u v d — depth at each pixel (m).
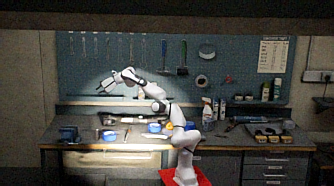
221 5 1.421
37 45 3.801
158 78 3.915
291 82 4.010
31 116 4.022
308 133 4.193
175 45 3.819
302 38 3.874
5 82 3.903
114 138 3.465
